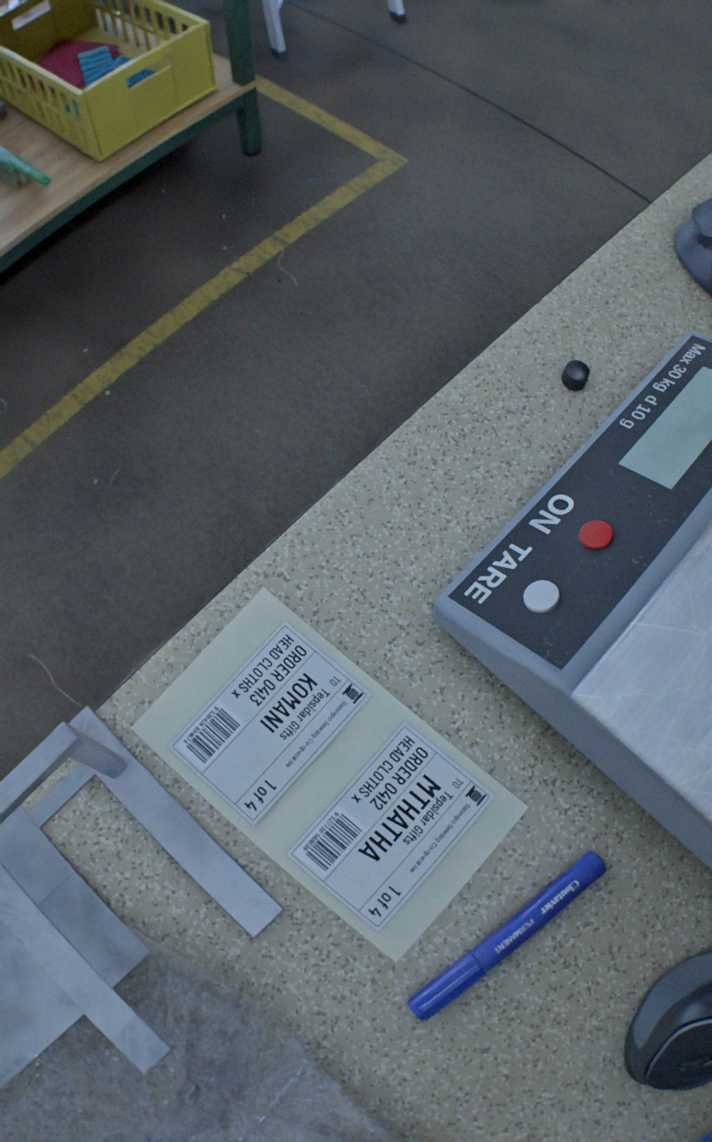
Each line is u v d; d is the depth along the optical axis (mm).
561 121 1943
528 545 488
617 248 635
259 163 1867
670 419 512
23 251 1549
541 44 2081
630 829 475
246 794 483
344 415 1608
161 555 1506
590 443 521
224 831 476
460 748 494
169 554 1506
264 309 1701
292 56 2038
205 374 1643
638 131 1941
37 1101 411
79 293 1725
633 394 536
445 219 1798
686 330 606
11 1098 411
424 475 558
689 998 395
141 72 1634
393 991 442
